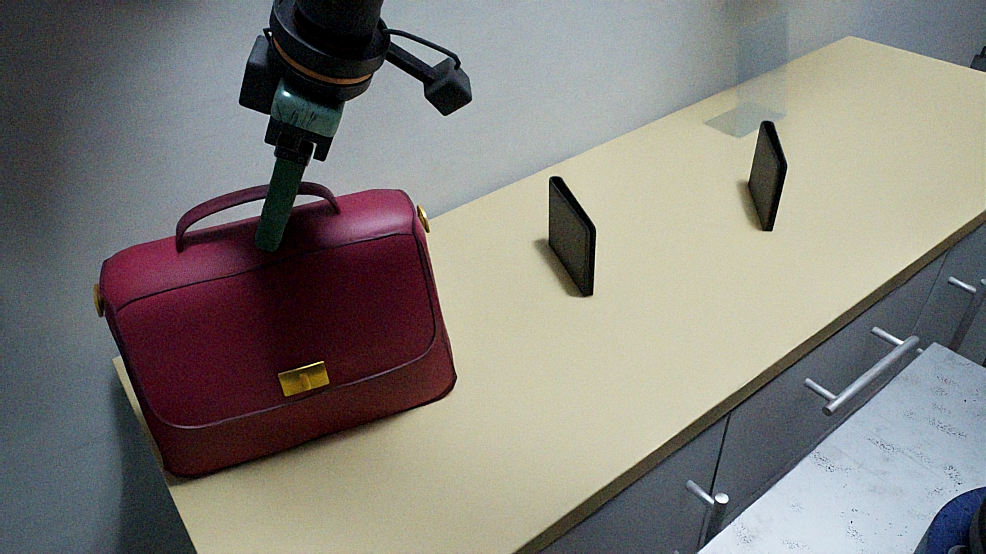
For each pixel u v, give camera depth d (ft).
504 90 2.895
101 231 2.198
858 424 2.068
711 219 2.833
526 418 2.089
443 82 1.448
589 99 3.221
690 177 3.092
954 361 2.238
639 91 3.402
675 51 3.418
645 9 3.157
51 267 2.161
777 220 2.802
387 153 2.700
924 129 3.307
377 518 1.855
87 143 2.053
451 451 2.011
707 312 2.405
